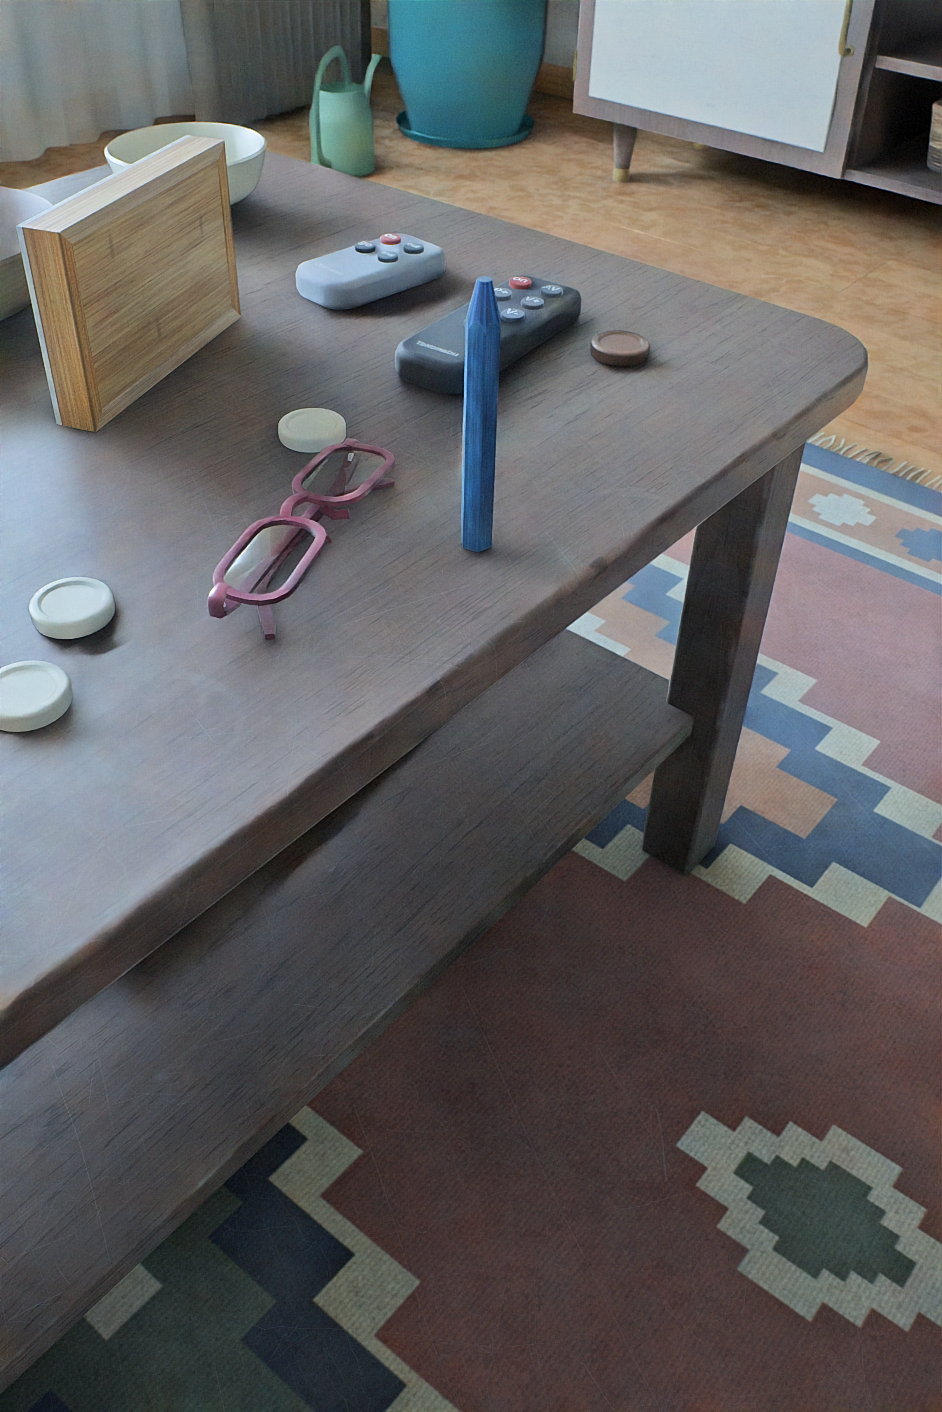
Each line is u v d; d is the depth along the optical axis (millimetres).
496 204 2125
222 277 672
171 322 636
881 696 1124
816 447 1479
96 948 364
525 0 2208
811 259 1967
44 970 354
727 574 774
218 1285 704
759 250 1990
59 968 356
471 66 2250
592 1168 767
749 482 610
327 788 426
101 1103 620
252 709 443
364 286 707
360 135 2177
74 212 549
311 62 2450
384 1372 670
